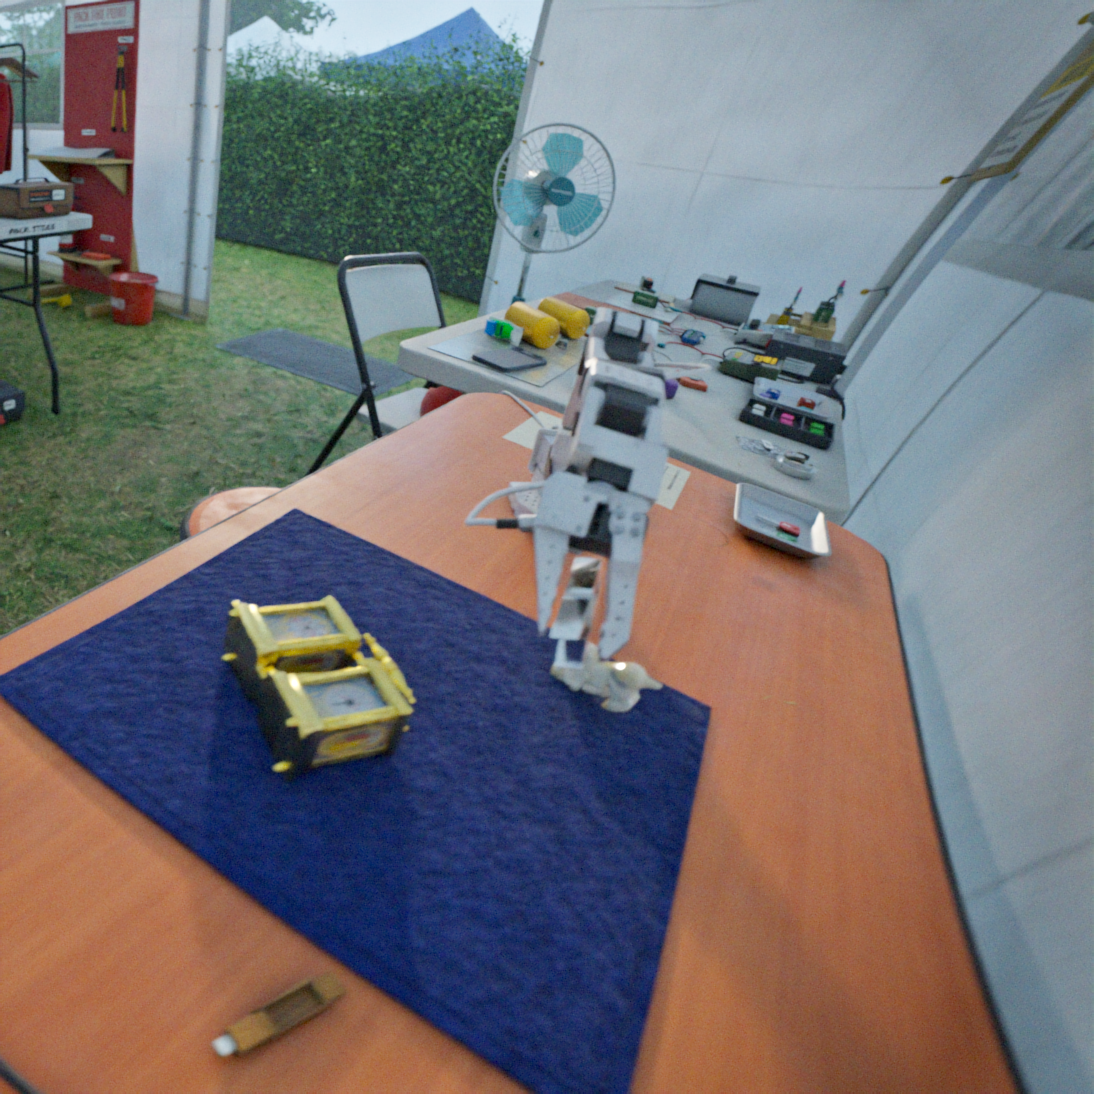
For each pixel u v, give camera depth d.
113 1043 0.290
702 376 1.302
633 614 0.581
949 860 0.378
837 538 0.734
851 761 0.438
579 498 0.402
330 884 0.360
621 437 0.402
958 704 0.503
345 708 0.424
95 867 0.369
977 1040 0.298
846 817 0.398
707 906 0.345
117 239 3.857
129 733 0.445
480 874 0.364
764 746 0.449
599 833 0.385
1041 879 0.366
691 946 0.326
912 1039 0.295
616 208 2.252
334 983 0.315
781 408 1.105
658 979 0.312
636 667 0.448
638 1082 0.274
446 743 0.447
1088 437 0.571
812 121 1.805
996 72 1.606
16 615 1.708
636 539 0.376
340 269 1.545
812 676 0.517
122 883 0.362
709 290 1.888
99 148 3.615
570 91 2.187
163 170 3.665
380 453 0.819
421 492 0.745
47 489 2.223
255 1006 0.308
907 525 0.793
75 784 0.415
